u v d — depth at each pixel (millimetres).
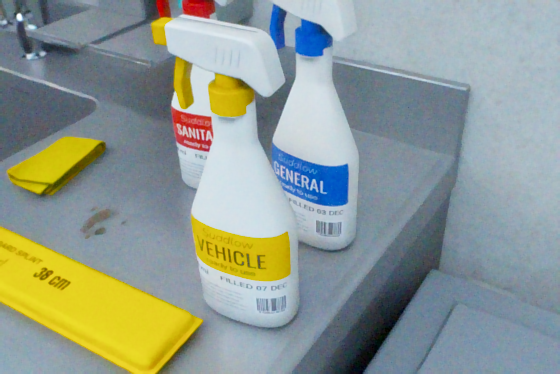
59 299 528
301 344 505
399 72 737
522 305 681
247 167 442
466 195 788
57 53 1099
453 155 748
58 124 1026
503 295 696
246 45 384
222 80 410
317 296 554
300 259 598
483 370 596
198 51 404
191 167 686
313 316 532
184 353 503
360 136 801
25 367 496
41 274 556
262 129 827
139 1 819
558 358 605
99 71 1020
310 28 497
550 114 670
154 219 662
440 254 858
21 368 495
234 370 487
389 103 762
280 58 826
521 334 633
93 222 659
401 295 735
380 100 768
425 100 731
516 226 769
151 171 746
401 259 685
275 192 457
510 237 783
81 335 502
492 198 768
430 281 719
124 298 527
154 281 578
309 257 600
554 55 635
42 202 697
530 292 809
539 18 624
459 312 662
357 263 589
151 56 706
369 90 770
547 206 730
